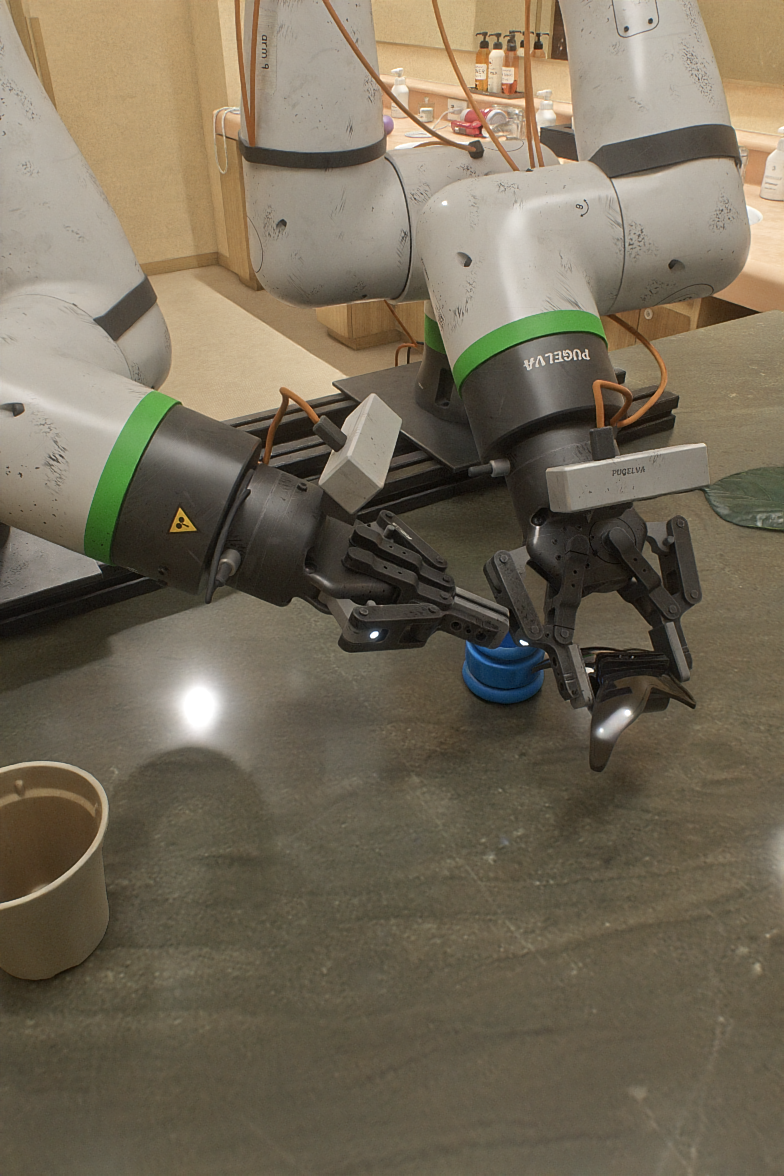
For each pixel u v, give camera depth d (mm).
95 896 466
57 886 420
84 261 547
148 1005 459
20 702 649
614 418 556
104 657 690
